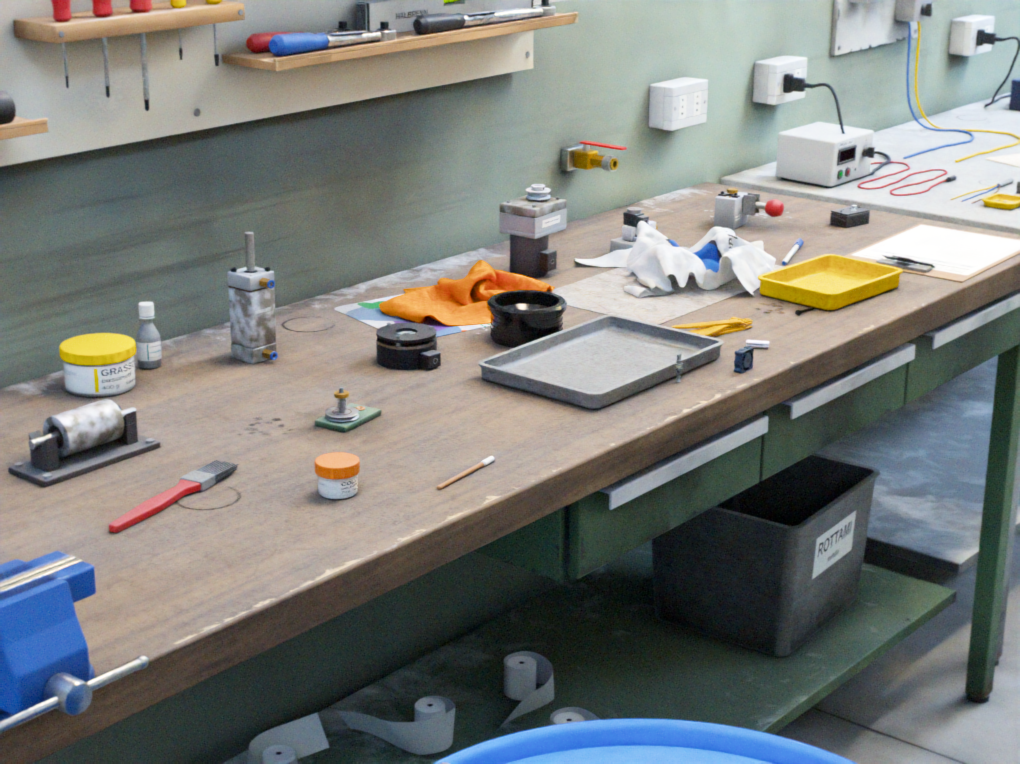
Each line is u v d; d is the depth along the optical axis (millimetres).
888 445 4183
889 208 3429
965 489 3930
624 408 2326
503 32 2816
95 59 2356
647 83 3392
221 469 2081
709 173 3627
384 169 2876
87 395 2347
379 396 2363
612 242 3072
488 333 2631
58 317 2436
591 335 2608
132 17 2283
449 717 2864
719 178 3660
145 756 2742
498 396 2367
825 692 3088
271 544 1910
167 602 1775
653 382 2403
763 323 2690
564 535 2268
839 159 3549
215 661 1731
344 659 3059
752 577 3151
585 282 2893
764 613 3160
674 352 2539
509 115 3093
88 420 2103
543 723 2950
